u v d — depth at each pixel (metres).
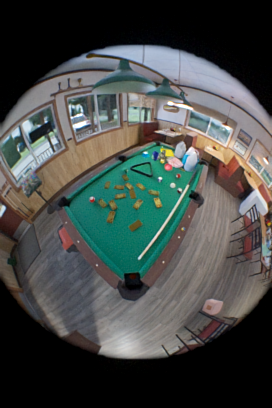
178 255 1.267
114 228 0.749
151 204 0.894
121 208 0.862
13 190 0.711
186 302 0.766
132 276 0.615
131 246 0.669
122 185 1.032
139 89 0.282
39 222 1.436
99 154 2.360
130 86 0.263
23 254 0.842
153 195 0.958
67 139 1.371
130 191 0.971
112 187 1.013
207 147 2.275
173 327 0.455
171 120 2.731
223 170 2.049
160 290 0.954
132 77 0.126
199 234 1.453
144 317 0.663
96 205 0.874
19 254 0.774
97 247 0.617
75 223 0.710
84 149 1.893
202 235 1.438
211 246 1.296
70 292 0.782
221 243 1.299
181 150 1.317
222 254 1.166
